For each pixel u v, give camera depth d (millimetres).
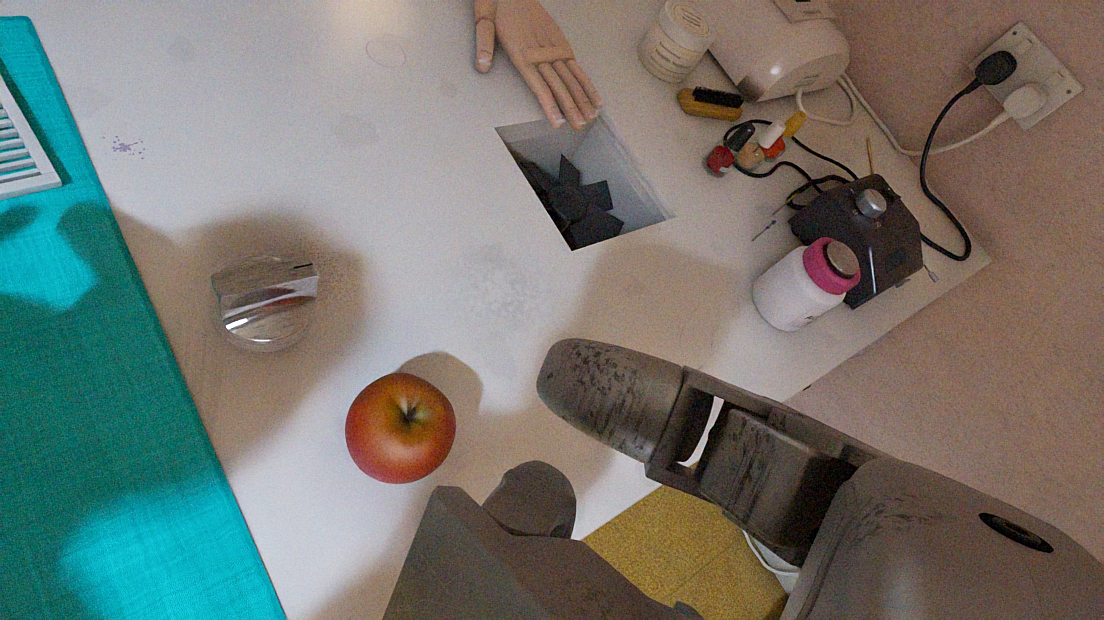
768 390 615
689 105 768
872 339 718
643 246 638
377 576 400
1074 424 903
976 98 877
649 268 627
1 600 324
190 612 353
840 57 862
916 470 101
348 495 416
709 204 713
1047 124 826
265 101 536
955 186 929
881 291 698
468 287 530
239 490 392
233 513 384
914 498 87
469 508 98
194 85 515
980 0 841
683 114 776
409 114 594
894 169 927
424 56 639
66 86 470
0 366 370
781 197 777
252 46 557
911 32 913
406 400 397
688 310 622
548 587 84
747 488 129
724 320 635
